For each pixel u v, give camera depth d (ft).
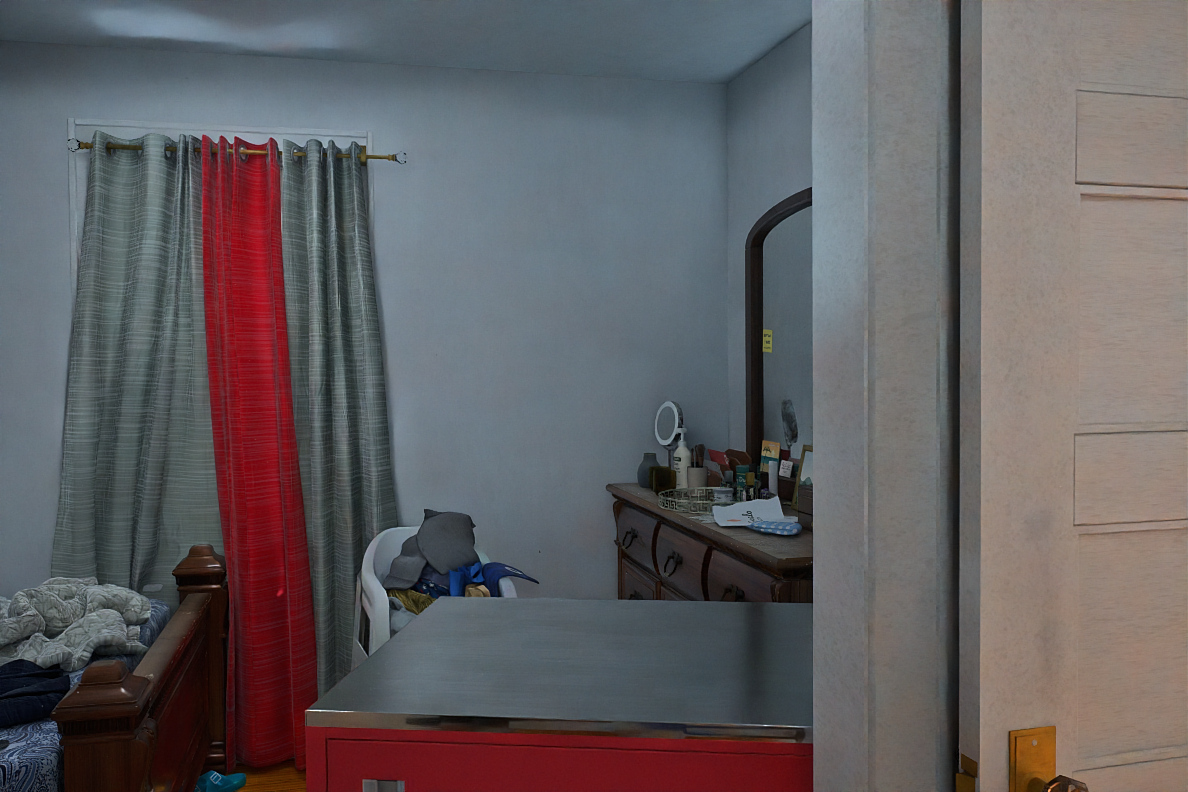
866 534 3.757
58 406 11.249
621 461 12.759
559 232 12.503
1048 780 3.506
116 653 8.903
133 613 9.522
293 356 11.515
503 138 12.315
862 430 3.754
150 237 11.019
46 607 9.137
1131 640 3.645
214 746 11.192
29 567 11.222
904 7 3.678
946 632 3.752
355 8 10.141
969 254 3.461
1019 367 3.450
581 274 12.580
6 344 11.113
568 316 12.556
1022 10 3.419
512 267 12.379
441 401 12.221
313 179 11.347
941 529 3.736
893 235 3.691
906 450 3.724
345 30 10.799
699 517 9.702
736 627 6.091
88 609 9.246
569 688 4.960
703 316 12.962
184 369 11.496
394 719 4.624
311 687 11.390
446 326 12.213
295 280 11.502
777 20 10.590
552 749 4.544
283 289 11.279
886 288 3.689
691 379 12.946
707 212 12.939
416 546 11.449
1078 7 3.489
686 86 12.833
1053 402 3.490
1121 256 3.593
